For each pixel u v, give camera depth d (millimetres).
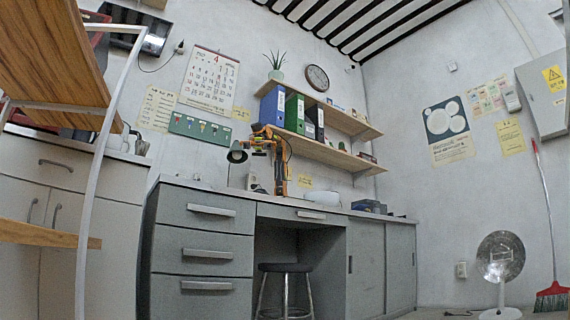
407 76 2427
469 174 1755
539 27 1258
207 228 969
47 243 322
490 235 1338
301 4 2190
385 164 2491
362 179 2444
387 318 1544
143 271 1003
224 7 1936
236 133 1730
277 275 1621
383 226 1733
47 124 613
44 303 517
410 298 1740
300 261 1717
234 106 1770
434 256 1858
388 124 2547
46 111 540
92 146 737
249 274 1023
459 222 1749
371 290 1512
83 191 701
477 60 1777
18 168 557
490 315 1102
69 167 662
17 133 559
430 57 2209
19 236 241
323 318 1420
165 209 887
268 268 1234
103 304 646
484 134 1688
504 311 1071
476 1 1765
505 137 1531
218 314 895
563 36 1087
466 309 1493
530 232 1256
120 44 1256
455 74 1963
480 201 1637
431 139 2106
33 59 342
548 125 1164
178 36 1609
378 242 1658
